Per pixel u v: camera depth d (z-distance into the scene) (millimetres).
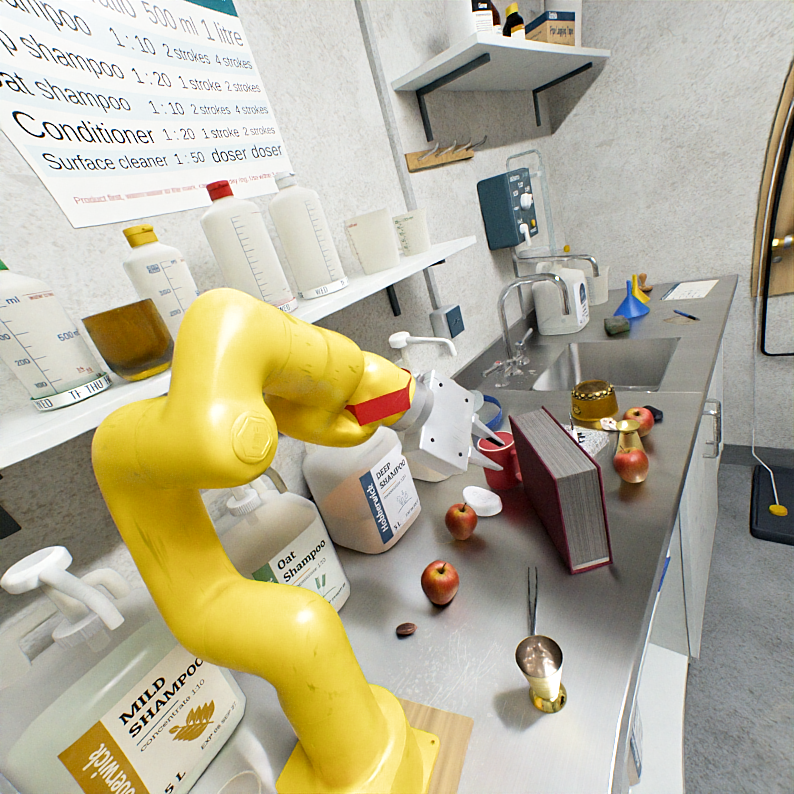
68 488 638
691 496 1142
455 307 1280
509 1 1575
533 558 763
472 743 538
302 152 926
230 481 342
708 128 1654
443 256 964
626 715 536
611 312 1777
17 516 603
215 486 347
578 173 1929
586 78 1770
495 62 1183
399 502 890
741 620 1502
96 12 672
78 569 653
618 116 1766
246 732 631
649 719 1210
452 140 1345
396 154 1133
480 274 1500
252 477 355
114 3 688
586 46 1734
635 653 580
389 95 1124
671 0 1598
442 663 638
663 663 1316
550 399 1260
